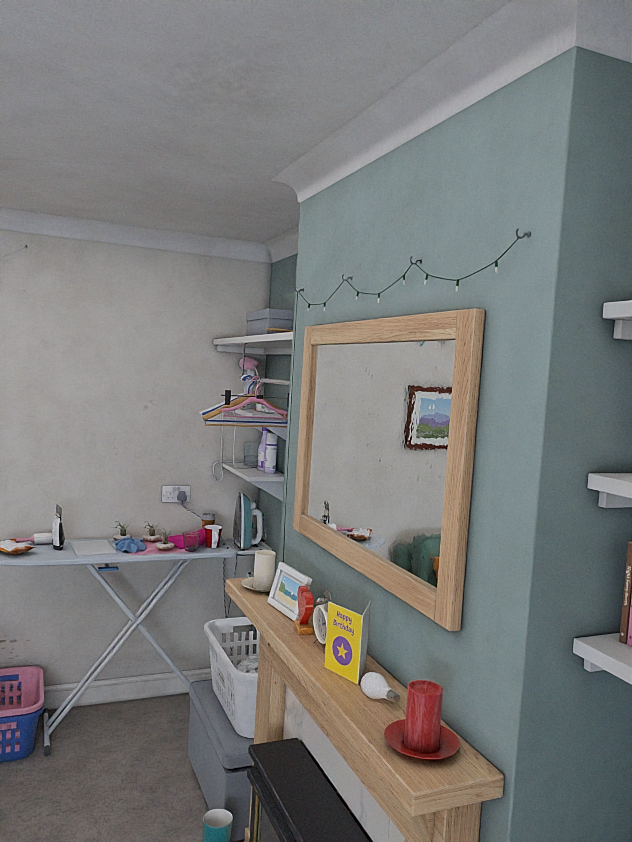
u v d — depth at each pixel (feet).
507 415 4.271
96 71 5.229
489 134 4.532
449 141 4.971
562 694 4.206
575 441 4.074
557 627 4.144
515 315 4.230
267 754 6.677
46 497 11.142
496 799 4.254
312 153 6.793
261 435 12.453
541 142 4.060
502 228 4.375
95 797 9.186
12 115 6.302
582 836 4.374
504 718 4.208
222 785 8.270
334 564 6.591
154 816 8.874
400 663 5.384
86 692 11.604
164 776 9.748
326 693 5.101
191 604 12.223
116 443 11.490
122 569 11.706
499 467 4.328
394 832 5.183
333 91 5.329
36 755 10.069
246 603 6.980
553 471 4.030
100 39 4.704
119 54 4.915
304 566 7.297
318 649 5.900
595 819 4.405
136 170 7.856
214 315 11.937
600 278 4.041
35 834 8.404
